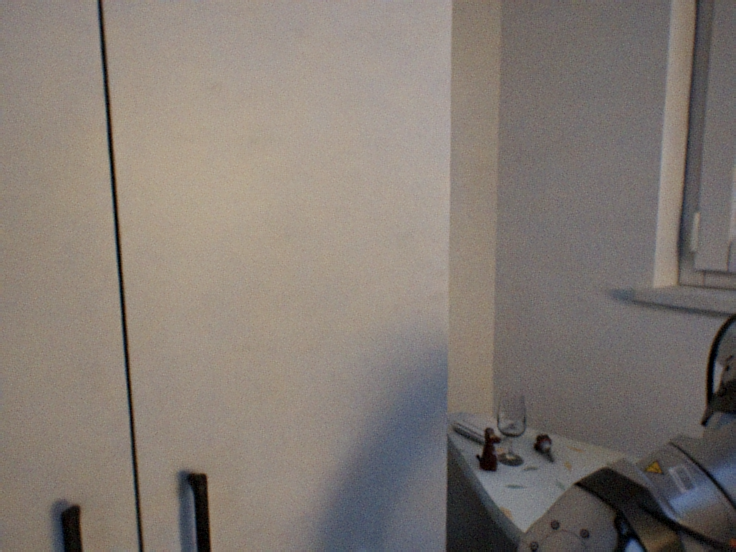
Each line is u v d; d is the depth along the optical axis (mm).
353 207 480
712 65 919
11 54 329
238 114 412
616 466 306
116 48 361
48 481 367
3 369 345
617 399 1063
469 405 1365
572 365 1160
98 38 354
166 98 382
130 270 381
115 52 361
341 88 460
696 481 276
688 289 952
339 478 505
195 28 388
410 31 494
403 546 561
